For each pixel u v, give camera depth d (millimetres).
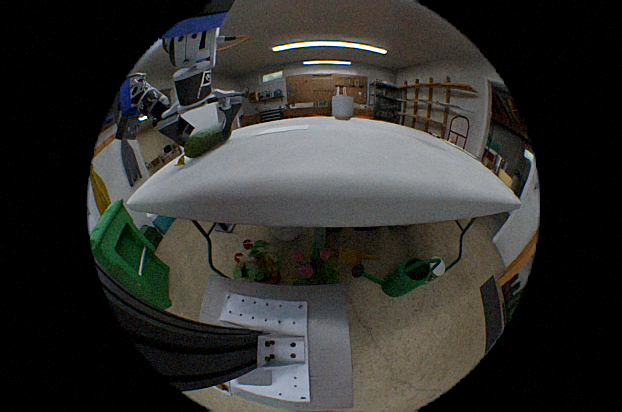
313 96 2892
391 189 64
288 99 2957
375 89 2260
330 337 165
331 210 74
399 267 481
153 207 91
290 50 1469
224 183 72
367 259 742
